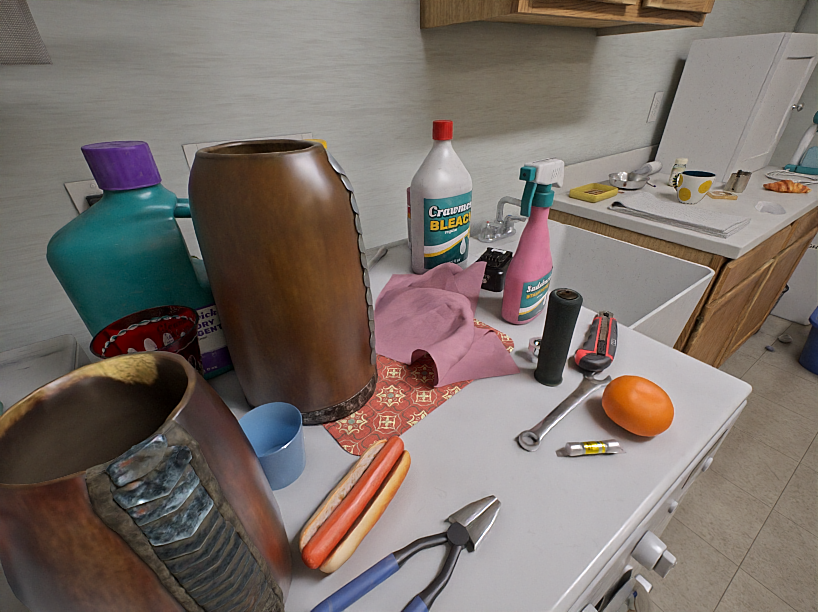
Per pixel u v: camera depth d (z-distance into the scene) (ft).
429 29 2.982
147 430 0.862
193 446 0.617
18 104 1.909
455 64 3.245
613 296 4.153
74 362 1.862
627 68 4.685
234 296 1.183
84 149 1.223
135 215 1.301
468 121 3.579
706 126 5.085
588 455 1.310
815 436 5.188
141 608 0.609
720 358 5.440
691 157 5.323
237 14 2.254
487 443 1.357
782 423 5.376
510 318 1.975
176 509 0.591
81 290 1.290
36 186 2.062
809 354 6.193
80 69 1.979
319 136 2.819
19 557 0.542
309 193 1.042
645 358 1.743
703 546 4.021
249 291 1.154
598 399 1.531
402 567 1.024
